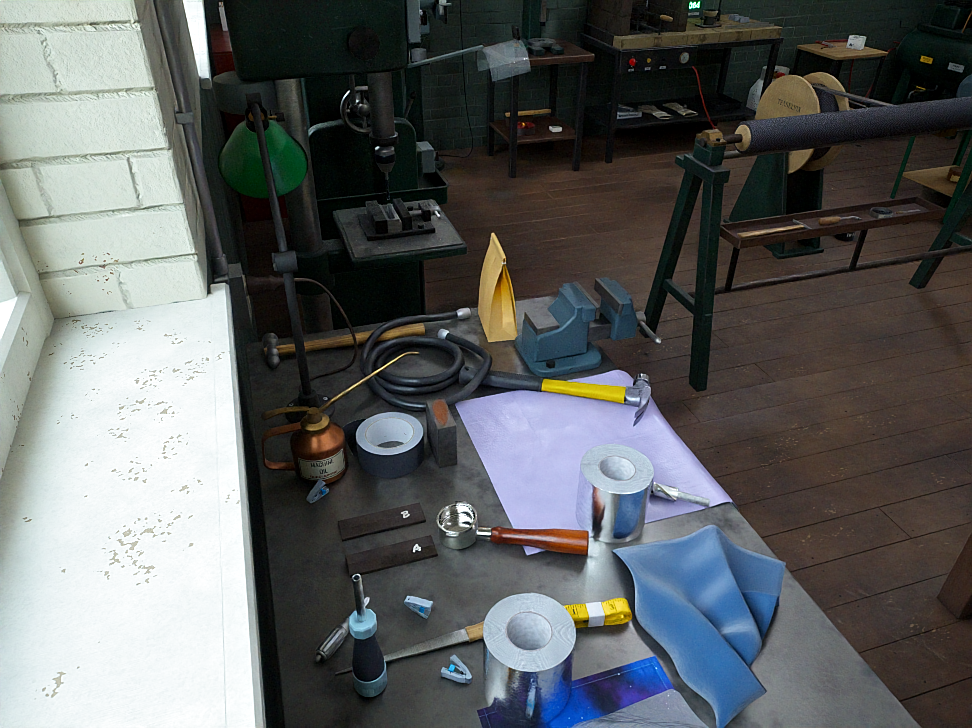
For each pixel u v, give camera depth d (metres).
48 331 0.987
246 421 1.447
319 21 1.568
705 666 0.873
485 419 1.319
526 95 5.319
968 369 3.048
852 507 2.394
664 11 4.947
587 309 1.392
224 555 0.677
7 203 0.920
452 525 1.089
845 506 2.397
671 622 0.923
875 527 2.322
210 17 4.454
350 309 2.636
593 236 4.121
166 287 1.046
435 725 0.853
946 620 2.043
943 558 2.223
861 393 2.907
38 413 0.850
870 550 2.250
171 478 0.761
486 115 5.306
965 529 2.320
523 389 1.378
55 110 0.891
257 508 1.326
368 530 1.092
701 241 2.696
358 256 1.800
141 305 1.050
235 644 0.600
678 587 1.007
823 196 4.620
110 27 0.866
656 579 1.008
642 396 1.329
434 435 1.203
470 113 5.262
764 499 2.422
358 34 1.581
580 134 4.860
